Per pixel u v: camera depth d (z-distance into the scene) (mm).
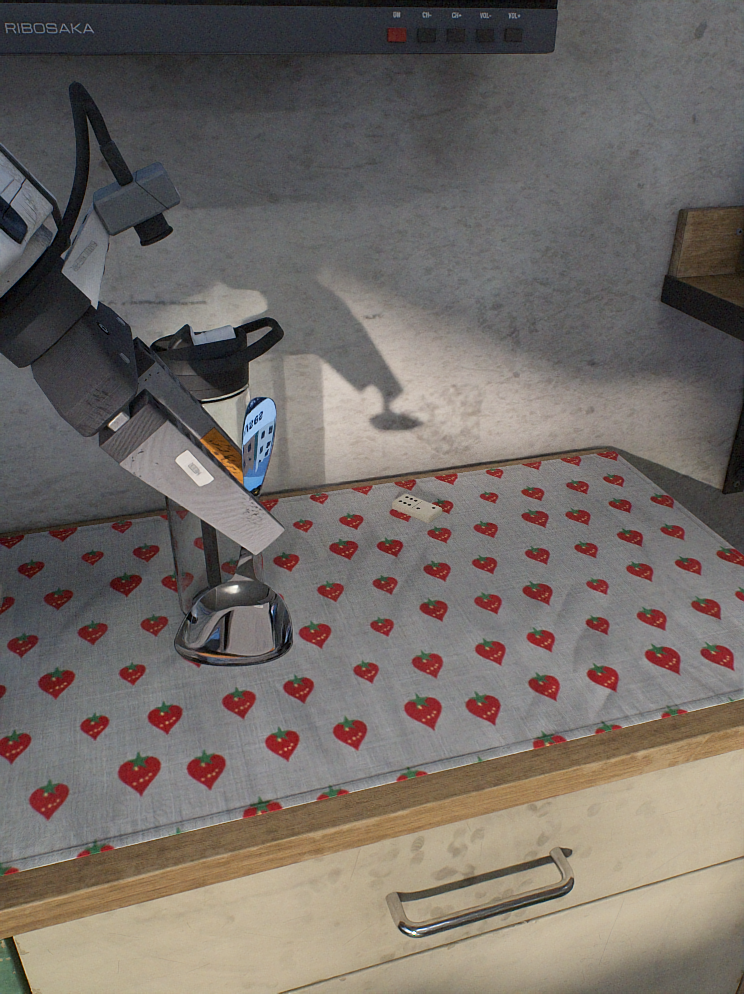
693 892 722
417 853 582
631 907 704
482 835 594
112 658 659
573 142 818
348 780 553
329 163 760
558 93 791
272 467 893
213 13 561
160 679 638
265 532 441
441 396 912
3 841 511
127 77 682
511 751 576
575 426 984
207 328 800
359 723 599
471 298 866
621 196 861
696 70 820
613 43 784
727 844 700
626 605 722
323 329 835
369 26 593
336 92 734
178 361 578
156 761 567
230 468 494
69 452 819
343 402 880
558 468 945
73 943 524
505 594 735
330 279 813
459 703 617
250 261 782
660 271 917
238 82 707
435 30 604
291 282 803
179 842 512
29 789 546
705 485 1092
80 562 776
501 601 726
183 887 506
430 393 906
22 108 671
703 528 833
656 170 858
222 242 766
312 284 810
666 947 756
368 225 798
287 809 534
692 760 600
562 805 605
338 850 533
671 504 875
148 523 837
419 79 749
